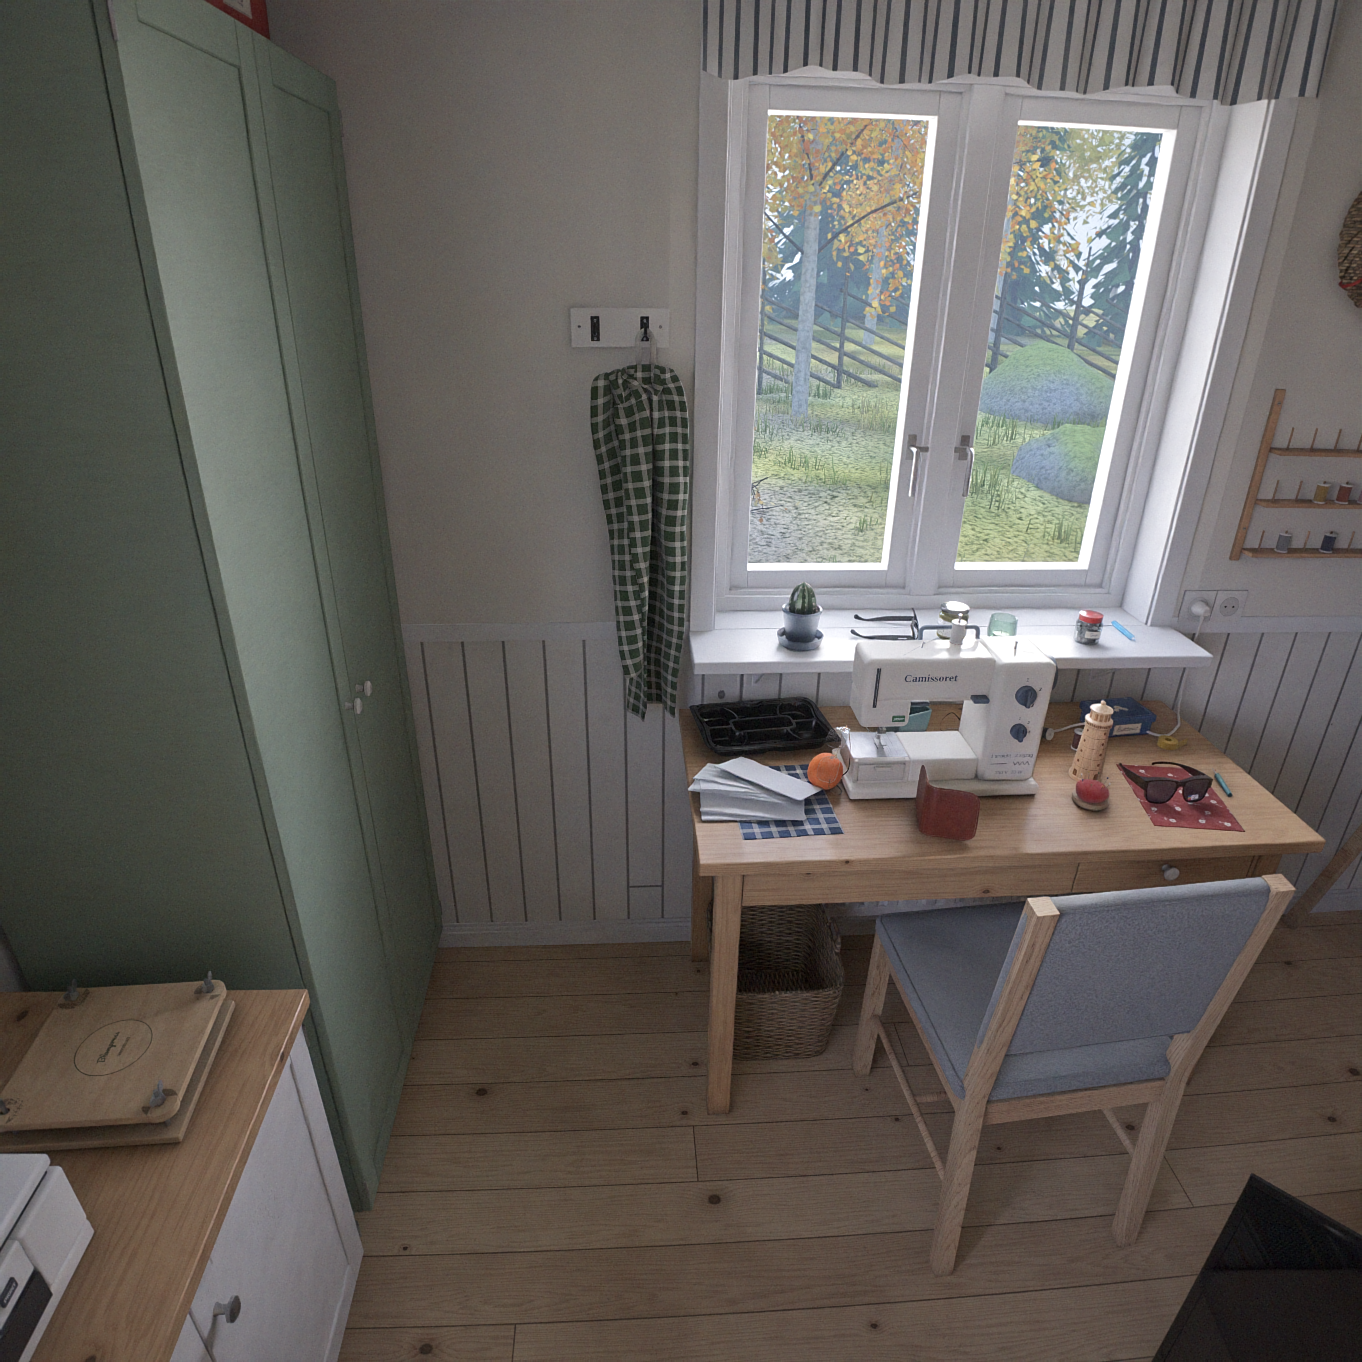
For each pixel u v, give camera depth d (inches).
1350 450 76.74
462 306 68.30
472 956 94.85
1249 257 69.27
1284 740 91.04
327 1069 58.44
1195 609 82.49
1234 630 84.61
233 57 43.83
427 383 70.69
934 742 72.27
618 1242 66.83
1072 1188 70.84
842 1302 62.83
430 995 89.66
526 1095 78.96
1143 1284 63.61
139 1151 41.44
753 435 79.99
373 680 70.42
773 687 84.71
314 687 56.82
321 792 57.78
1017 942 50.47
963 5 58.48
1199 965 52.81
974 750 71.02
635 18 60.51
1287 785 93.70
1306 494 79.05
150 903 51.51
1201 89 61.57
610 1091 79.50
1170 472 79.31
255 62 46.73
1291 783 93.62
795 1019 79.81
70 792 47.88
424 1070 81.21
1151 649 78.59
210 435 41.99
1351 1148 73.47
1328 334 72.74
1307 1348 46.69
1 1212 32.53
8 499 40.67
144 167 35.59
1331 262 70.14
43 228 35.79
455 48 60.67
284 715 51.64
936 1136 75.43
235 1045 47.49
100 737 46.49
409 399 71.15
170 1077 42.84
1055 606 87.83
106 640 44.10
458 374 70.53
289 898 51.95
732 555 84.89
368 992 67.16
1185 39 60.20
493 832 90.25
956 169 70.49
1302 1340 46.78
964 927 72.00
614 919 96.07
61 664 44.52
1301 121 65.36
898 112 69.10
